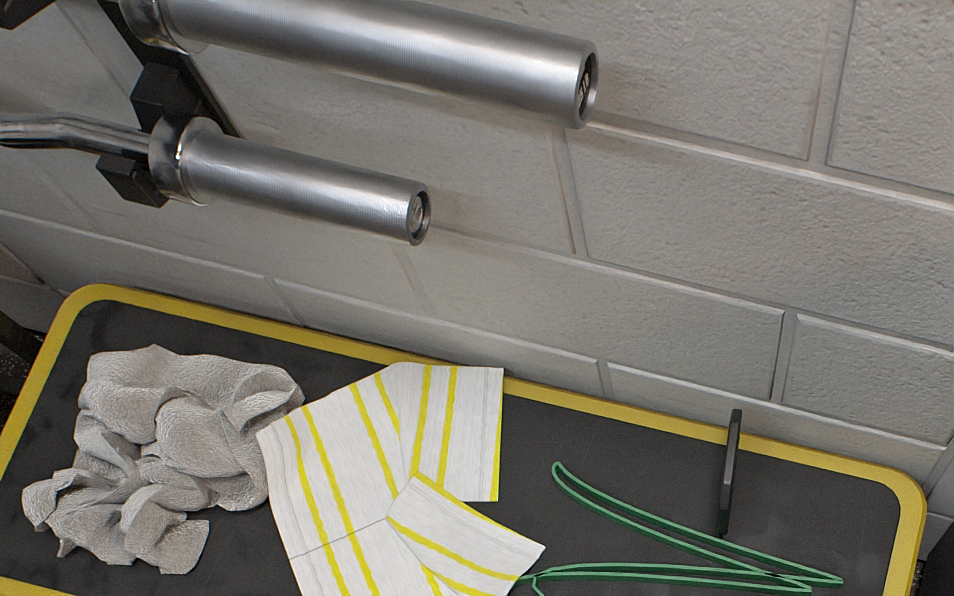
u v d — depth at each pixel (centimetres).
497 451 119.0
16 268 137.4
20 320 158.4
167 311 124.6
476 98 61.7
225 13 61.3
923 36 61.3
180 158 79.4
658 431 120.1
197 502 114.0
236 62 81.7
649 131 76.8
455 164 87.0
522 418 120.5
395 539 116.3
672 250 90.4
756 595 115.1
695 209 83.7
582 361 117.4
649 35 67.1
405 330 122.4
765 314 96.7
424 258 104.3
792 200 79.2
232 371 120.9
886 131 69.6
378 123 84.4
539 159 83.1
